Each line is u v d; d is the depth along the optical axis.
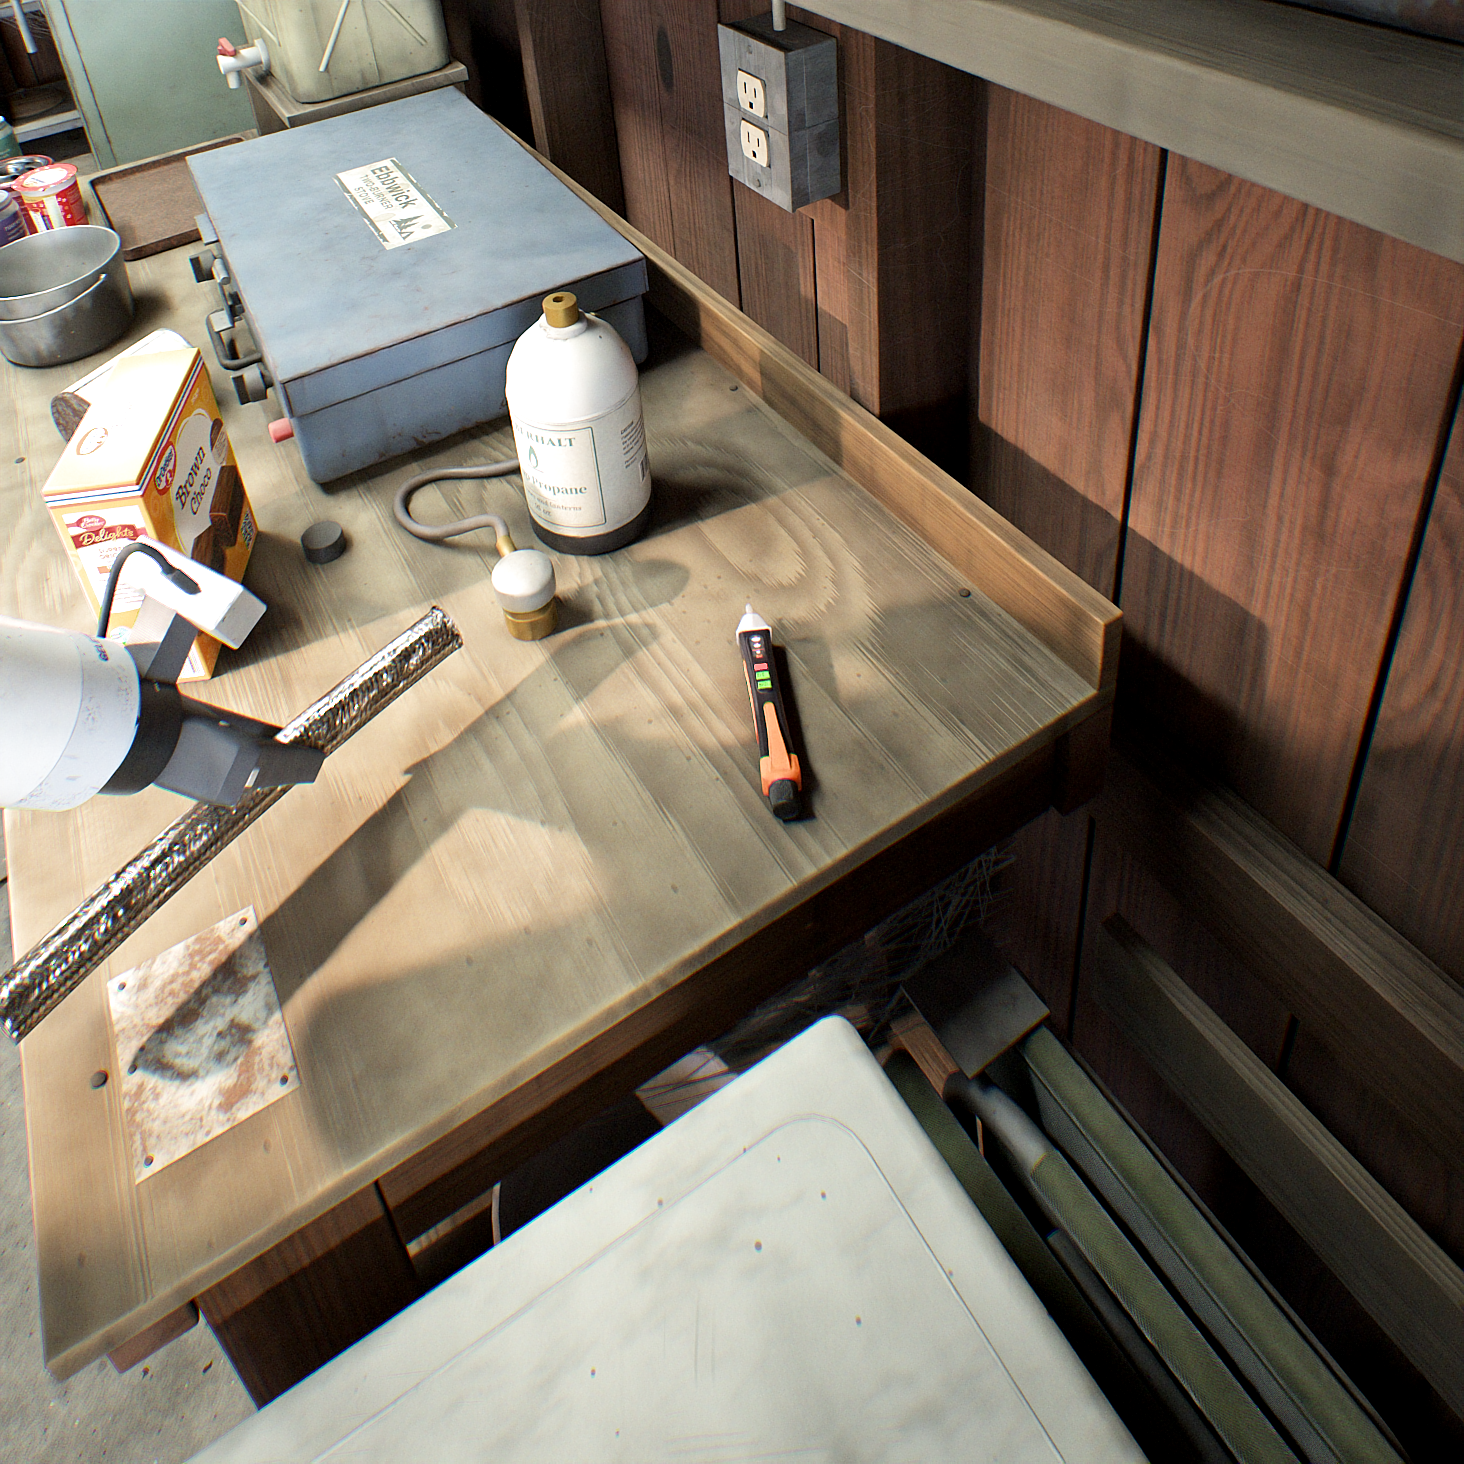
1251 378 0.716
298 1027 0.628
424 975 0.645
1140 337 0.786
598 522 0.898
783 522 0.923
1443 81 0.205
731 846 0.693
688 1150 0.574
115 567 0.620
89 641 0.586
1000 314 0.906
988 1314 0.509
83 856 0.729
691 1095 1.155
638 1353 0.510
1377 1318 0.704
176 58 1.727
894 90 0.817
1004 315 0.902
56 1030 0.639
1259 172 0.216
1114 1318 0.651
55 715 0.542
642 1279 0.532
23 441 1.120
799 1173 0.561
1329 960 0.742
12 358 1.230
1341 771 0.747
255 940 0.671
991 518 0.821
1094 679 0.757
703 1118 0.586
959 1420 0.482
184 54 1.730
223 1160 0.577
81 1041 0.633
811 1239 0.538
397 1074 0.603
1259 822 0.813
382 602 0.891
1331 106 0.201
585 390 0.849
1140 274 0.768
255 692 0.828
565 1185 1.163
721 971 0.680
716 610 0.852
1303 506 0.711
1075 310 0.832
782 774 0.708
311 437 0.975
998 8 0.263
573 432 0.858
